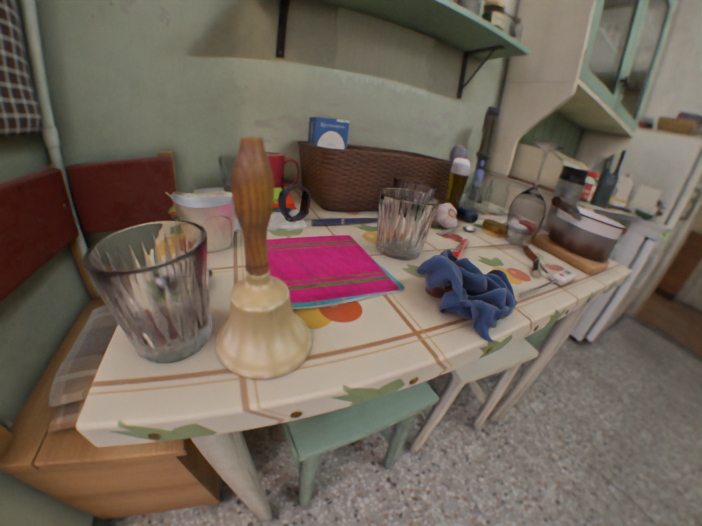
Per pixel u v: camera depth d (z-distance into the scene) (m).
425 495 0.625
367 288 0.292
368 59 0.634
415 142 0.822
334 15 0.543
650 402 0.856
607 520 0.480
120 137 0.512
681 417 0.754
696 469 0.540
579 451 0.702
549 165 0.748
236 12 0.469
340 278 0.305
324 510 0.578
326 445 0.397
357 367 0.196
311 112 0.667
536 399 0.941
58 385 0.334
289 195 0.569
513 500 0.586
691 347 1.228
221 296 0.255
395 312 0.263
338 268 0.325
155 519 0.471
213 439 0.234
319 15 0.533
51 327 0.438
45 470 0.264
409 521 0.558
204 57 0.499
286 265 0.319
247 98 0.590
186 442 0.355
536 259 0.421
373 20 0.577
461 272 0.280
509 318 0.267
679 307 1.806
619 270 0.461
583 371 1.077
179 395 0.150
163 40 0.443
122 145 0.523
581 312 0.553
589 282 0.378
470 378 0.551
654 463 0.602
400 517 0.568
